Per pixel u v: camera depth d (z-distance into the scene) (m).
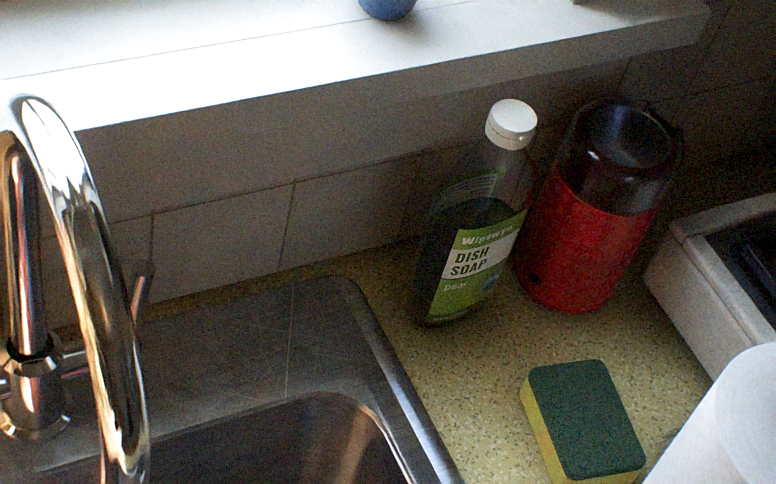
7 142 0.611
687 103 1.046
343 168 0.897
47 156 0.528
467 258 0.887
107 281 0.510
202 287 0.935
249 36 0.763
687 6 0.874
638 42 0.865
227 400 0.880
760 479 0.649
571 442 0.879
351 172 0.906
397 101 0.794
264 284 0.957
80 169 0.526
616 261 0.948
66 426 0.838
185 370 0.889
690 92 1.034
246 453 0.919
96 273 0.508
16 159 0.630
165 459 0.873
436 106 0.872
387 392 0.911
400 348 0.942
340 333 0.938
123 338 0.513
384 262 0.995
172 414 0.864
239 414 0.877
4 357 0.777
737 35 0.998
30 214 0.671
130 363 0.517
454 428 0.905
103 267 0.510
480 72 0.810
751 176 1.149
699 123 1.083
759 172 1.155
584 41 0.835
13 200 0.658
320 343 0.928
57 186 0.520
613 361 0.975
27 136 0.541
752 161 1.163
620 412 0.904
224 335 0.916
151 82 0.720
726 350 0.925
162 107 0.709
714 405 0.675
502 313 0.984
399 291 0.978
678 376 0.978
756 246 0.936
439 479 0.872
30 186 0.654
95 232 0.514
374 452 0.911
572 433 0.884
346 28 0.786
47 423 0.825
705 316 0.938
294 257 0.960
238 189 0.844
